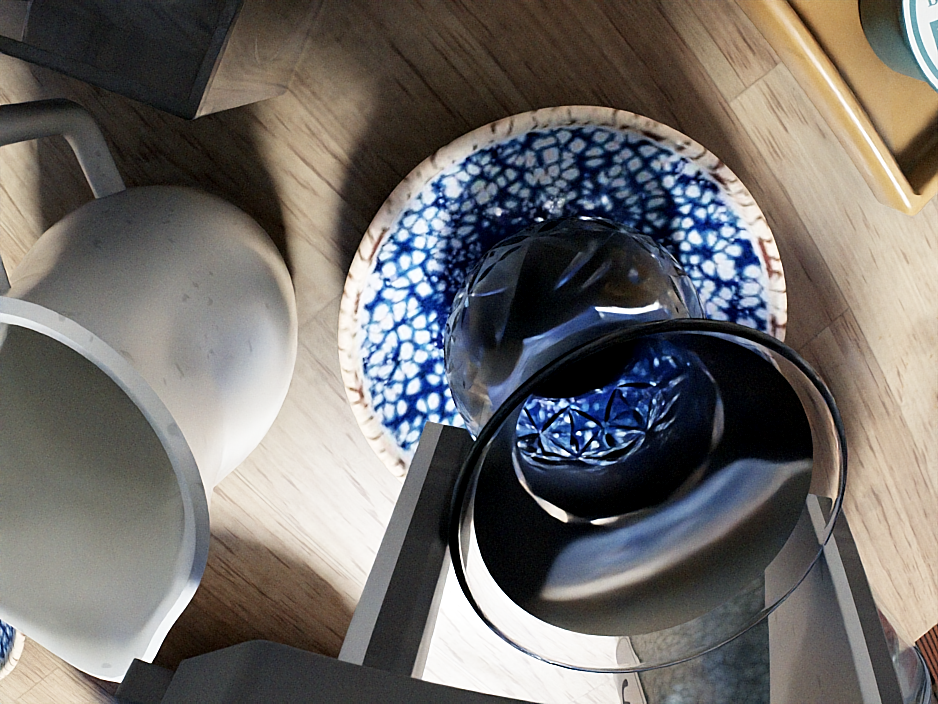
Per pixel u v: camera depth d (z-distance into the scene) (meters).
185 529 0.109
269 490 0.214
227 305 0.141
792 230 0.191
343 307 0.170
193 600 0.229
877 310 0.201
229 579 0.226
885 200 0.181
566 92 0.177
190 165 0.180
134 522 0.139
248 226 0.166
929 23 0.137
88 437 0.173
